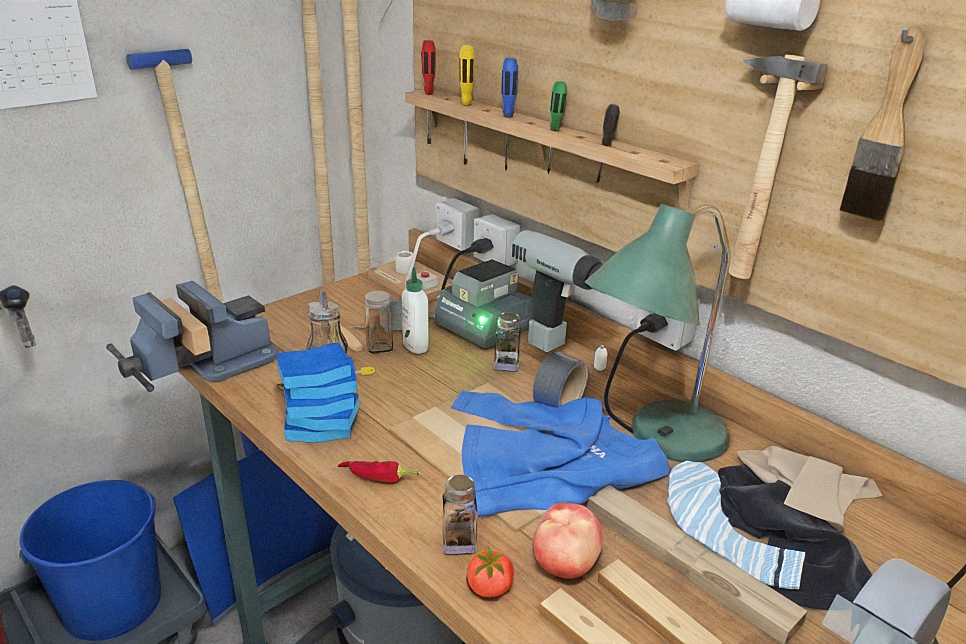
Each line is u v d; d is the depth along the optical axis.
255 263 2.058
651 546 1.022
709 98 1.128
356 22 1.654
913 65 0.890
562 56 1.302
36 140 1.601
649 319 1.283
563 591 0.946
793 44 1.016
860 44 0.956
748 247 1.087
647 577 0.992
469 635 0.931
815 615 0.947
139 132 1.735
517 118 1.382
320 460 1.178
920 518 1.103
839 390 1.167
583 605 0.950
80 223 1.721
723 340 1.288
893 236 0.998
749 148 1.106
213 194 1.906
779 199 1.096
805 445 1.206
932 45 0.900
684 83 1.150
